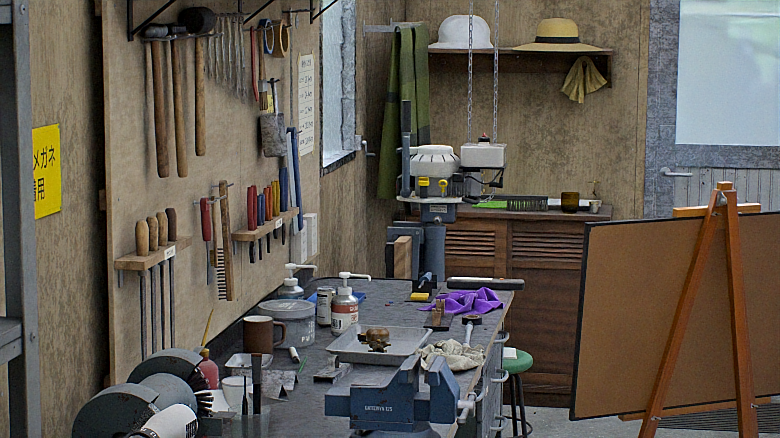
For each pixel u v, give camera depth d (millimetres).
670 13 6409
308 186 4562
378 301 4416
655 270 4366
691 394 4533
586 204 6477
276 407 3290
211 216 3544
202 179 3462
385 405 2997
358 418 3010
